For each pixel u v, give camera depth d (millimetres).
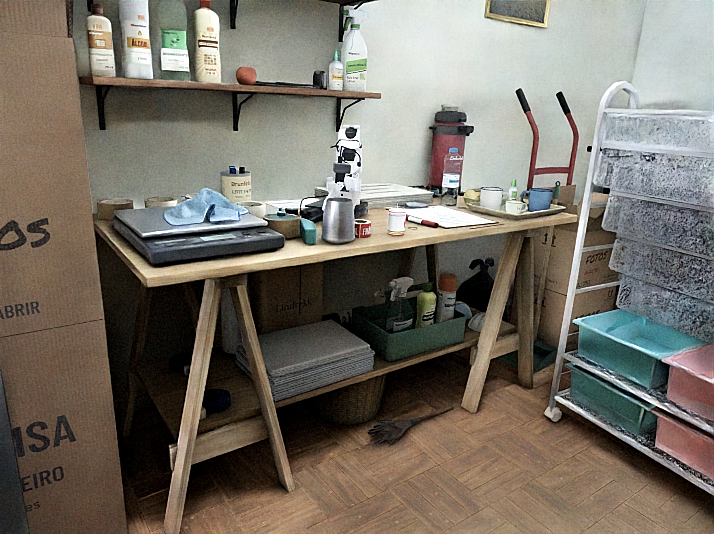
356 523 1431
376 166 2245
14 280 1027
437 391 2116
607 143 1617
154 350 1887
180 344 1940
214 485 1550
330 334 1757
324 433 1816
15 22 922
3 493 759
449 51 2309
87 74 1544
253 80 1650
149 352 1879
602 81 3020
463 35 2331
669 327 1931
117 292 1759
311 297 1873
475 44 2386
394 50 2142
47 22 948
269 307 1774
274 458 1533
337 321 2017
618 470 1690
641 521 1481
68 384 1138
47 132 994
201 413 1411
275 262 1232
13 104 952
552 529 1439
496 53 2477
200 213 1368
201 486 1544
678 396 1549
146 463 1631
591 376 1791
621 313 1941
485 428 1883
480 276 2538
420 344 1833
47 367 1104
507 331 2088
